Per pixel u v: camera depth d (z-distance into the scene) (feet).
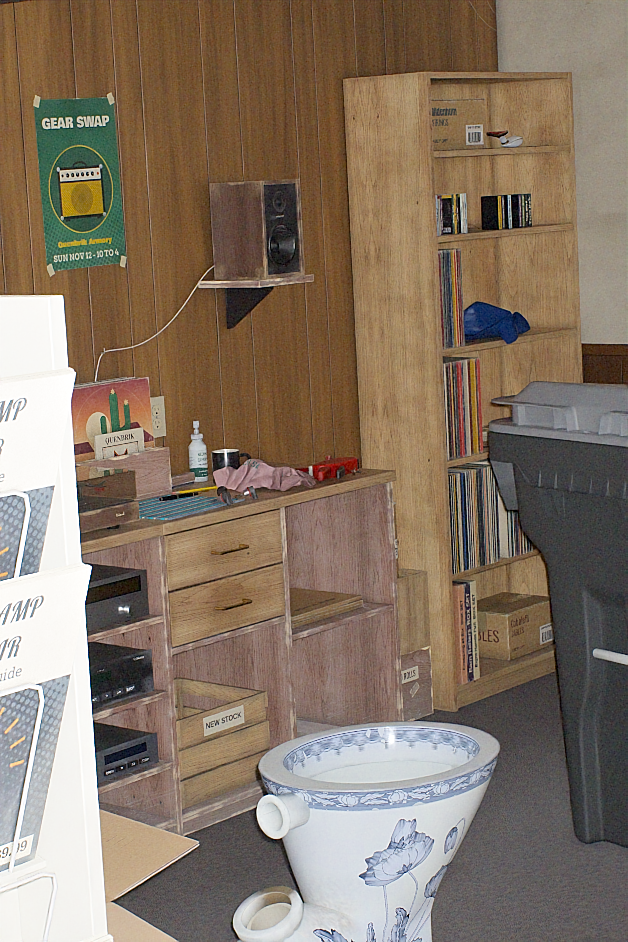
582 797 17.326
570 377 23.400
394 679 20.290
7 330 6.201
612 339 23.244
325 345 21.653
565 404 16.719
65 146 18.761
